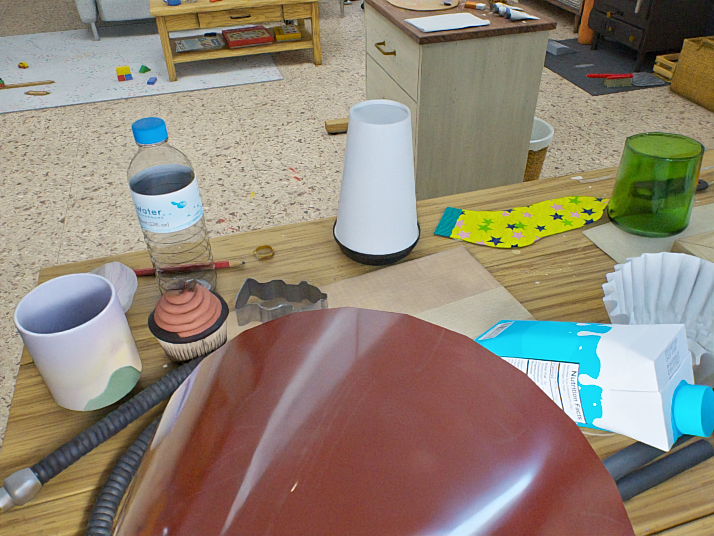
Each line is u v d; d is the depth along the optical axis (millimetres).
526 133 1859
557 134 2895
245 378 178
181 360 488
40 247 2195
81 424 452
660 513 387
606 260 607
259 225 2291
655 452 361
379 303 551
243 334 207
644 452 359
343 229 595
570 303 554
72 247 2192
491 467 151
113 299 429
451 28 1598
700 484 404
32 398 473
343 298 558
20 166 2714
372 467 141
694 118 3020
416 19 1672
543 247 626
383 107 554
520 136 1859
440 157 1816
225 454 149
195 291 479
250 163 2702
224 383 182
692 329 510
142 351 513
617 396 348
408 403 159
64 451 411
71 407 447
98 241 2221
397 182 552
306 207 2391
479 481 147
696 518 386
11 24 4620
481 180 1917
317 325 191
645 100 3217
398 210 569
